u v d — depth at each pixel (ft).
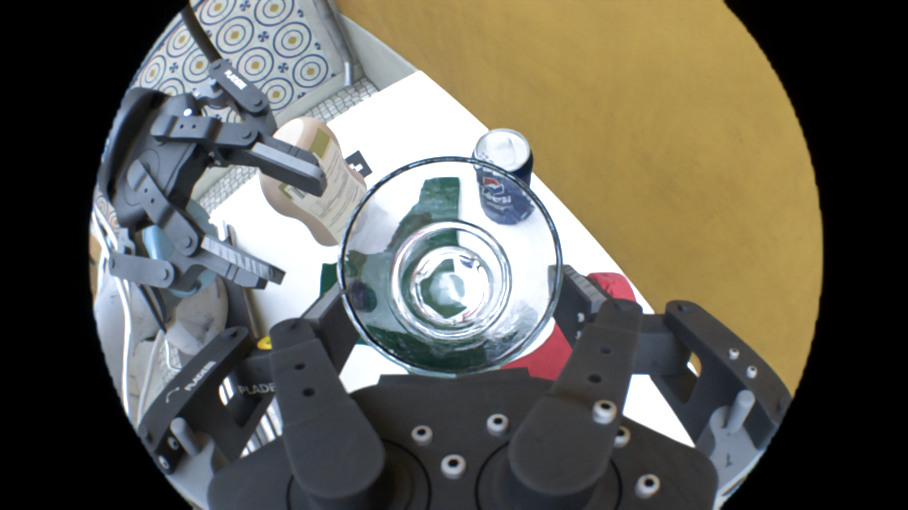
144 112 0.288
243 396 0.233
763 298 0.951
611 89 1.257
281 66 4.996
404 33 2.980
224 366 0.196
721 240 1.120
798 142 0.427
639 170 1.434
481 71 2.227
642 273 1.934
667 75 0.916
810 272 0.559
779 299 0.833
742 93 0.625
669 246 1.526
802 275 0.632
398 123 1.514
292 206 0.821
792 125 0.422
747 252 0.978
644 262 1.846
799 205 0.564
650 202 1.492
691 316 0.212
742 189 0.869
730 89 0.671
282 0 3.795
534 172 2.573
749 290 1.040
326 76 5.852
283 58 4.879
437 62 2.809
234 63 4.228
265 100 0.395
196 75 3.779
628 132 1.342
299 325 0.256
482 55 2.049
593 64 1.245
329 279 1.174
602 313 0.242
